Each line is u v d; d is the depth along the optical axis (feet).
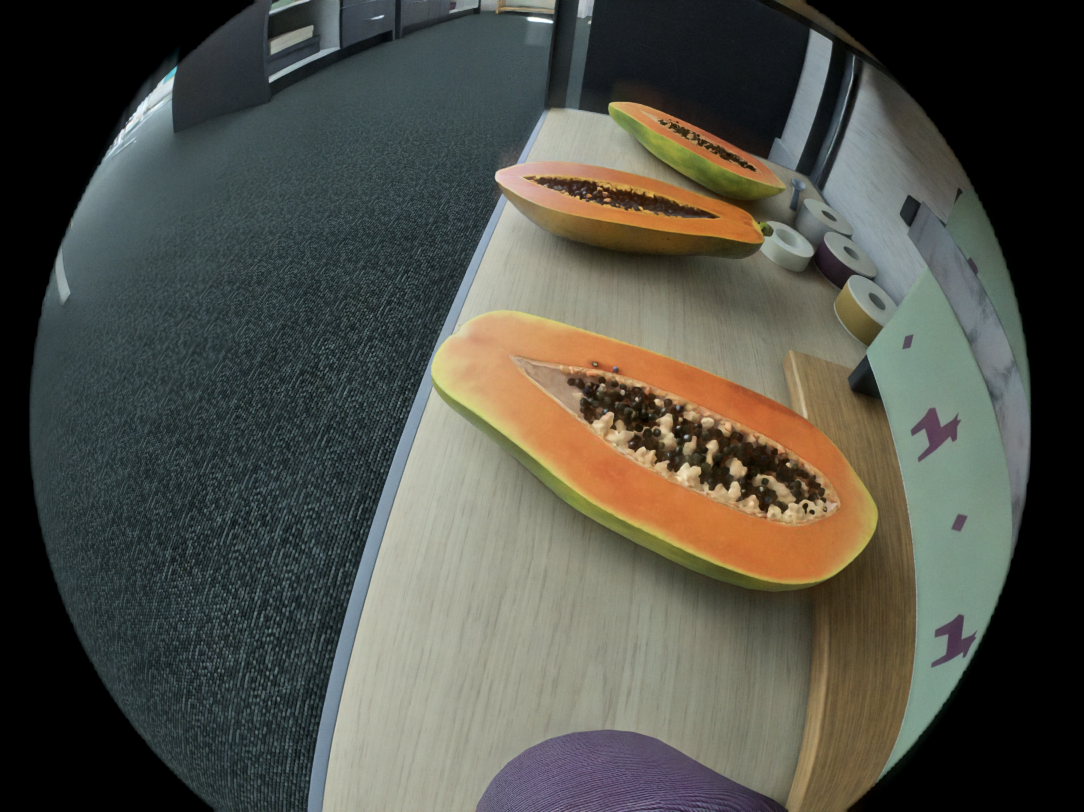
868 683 0.629
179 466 1.320
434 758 0.610
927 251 0.570
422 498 0.880
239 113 3.668
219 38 2.482
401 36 6.001
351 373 1.602
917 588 0.546
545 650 0.739
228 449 1.384
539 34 6.393
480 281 1.237
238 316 1.735
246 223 2.159
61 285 1.672
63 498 1.110
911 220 0.606
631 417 0.802
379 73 4.139
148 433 1.373
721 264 1.402
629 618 0.779
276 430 1.445
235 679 0.971
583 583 0.812
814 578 0.647
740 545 0.678
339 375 1.593
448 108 3.226
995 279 0.366
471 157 2.628
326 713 0.628
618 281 1.285
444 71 4.095
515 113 3.198
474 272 1.257
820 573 0.652
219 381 1.537
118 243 2.168
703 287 1.316
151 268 1.948
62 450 1.234
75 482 1.176
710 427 0.809
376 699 0.659
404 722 0.642
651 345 1.153
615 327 1.177
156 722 0.763
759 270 1.417
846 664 0.662
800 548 0.677
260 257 1.971
